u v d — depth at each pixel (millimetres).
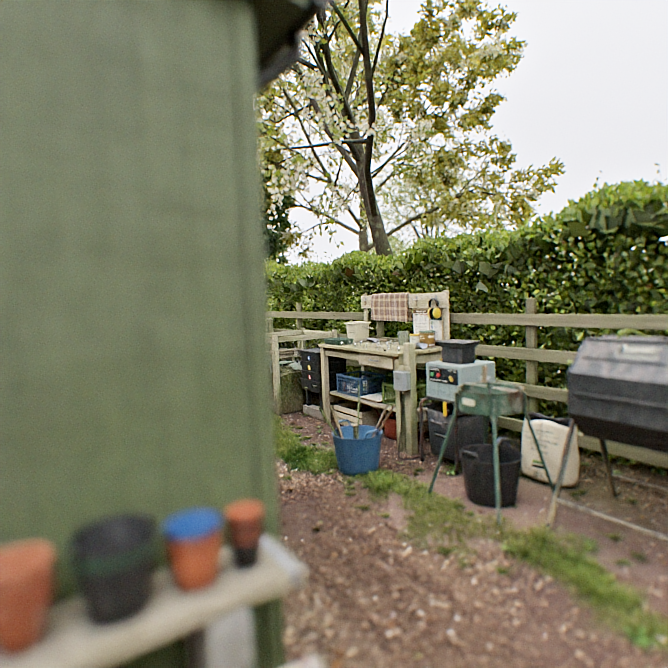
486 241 4483
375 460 3629
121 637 956
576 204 3757
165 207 1186
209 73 1231
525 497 3107
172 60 1180
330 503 3158
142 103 1146
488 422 3781
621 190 3407
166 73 1173
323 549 2577
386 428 4526
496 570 2326
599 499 3044
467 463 3030
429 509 2942
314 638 1916
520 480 3396
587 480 3336
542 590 2152
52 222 1056
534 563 2338
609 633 1870
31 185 1031
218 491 1295
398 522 2841
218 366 1279
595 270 4048
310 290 6950
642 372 2333
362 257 5917
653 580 2186
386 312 5023
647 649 1784
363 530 2781
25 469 1048
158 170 1173
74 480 1102
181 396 1229
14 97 1008
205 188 1239
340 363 5391
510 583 2214
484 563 2392
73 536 1018
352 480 3527
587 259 3640
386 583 2255
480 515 2883
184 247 1216
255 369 1330
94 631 977
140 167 1150
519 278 4217
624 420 2388
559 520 2782
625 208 3424
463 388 3222
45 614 949
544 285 4030
